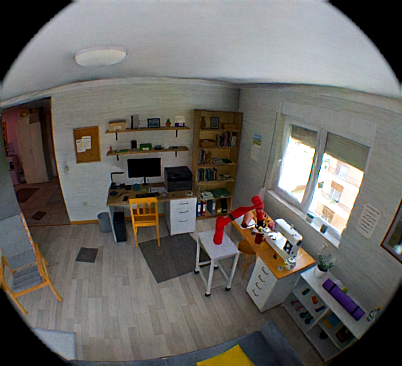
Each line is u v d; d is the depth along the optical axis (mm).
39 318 1366
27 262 1708
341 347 1040
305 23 439
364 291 1248
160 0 405
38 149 4301
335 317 1299
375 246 1225
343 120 1519
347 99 1406
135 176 3176
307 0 288
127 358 1308
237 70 1782
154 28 671
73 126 2620
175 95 2995
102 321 1669
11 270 1522
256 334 1358
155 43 922
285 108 2314
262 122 2831
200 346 1565
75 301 1813
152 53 1171
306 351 1354
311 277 1702
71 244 2755
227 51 1071
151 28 667
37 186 4490
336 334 1190
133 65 1598
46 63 855
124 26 599
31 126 3952
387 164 1109
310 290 1847
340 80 1101
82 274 2252
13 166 4236
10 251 1541
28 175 4430
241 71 1812
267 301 1870
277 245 1974
